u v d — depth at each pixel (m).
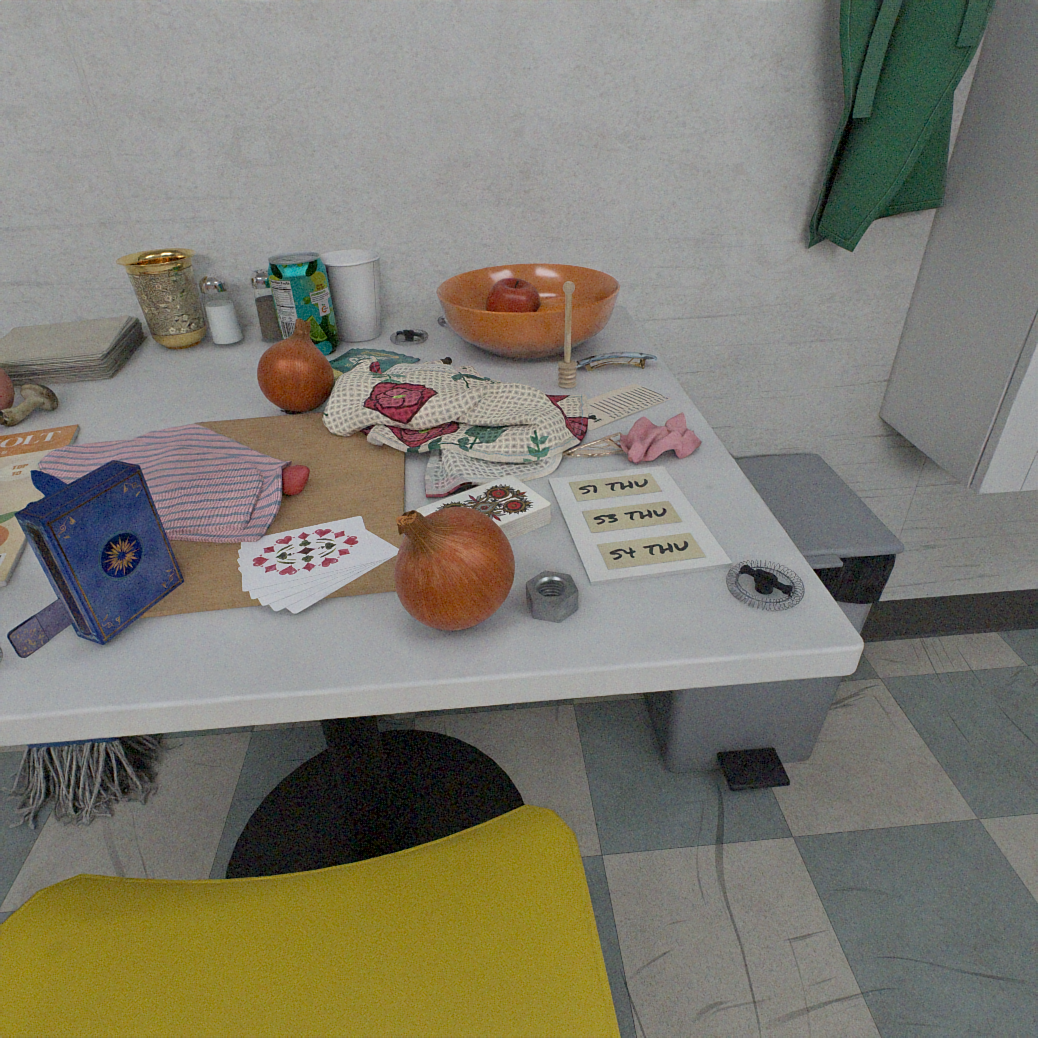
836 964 0.933
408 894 0.576
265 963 0.538
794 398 1.126
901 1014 0.882
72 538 0.389
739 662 0.404
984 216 0.888
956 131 0.925
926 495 1.256
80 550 0.395
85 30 0.794
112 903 0.572
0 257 0.917
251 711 0.394
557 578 0.444
